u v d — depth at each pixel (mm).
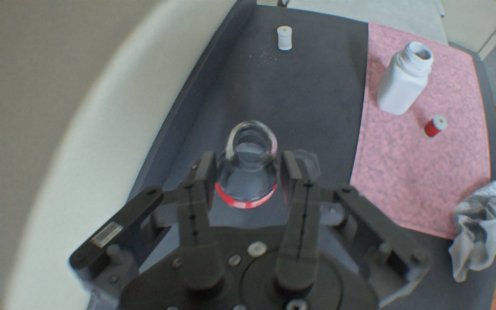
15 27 115
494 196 225
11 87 128
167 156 359
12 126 138
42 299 181
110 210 282
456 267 208
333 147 340
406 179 292
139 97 284
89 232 250
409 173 294
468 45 874
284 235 73
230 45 452
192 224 79
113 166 272
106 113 239
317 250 63
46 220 186
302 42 435
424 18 470
